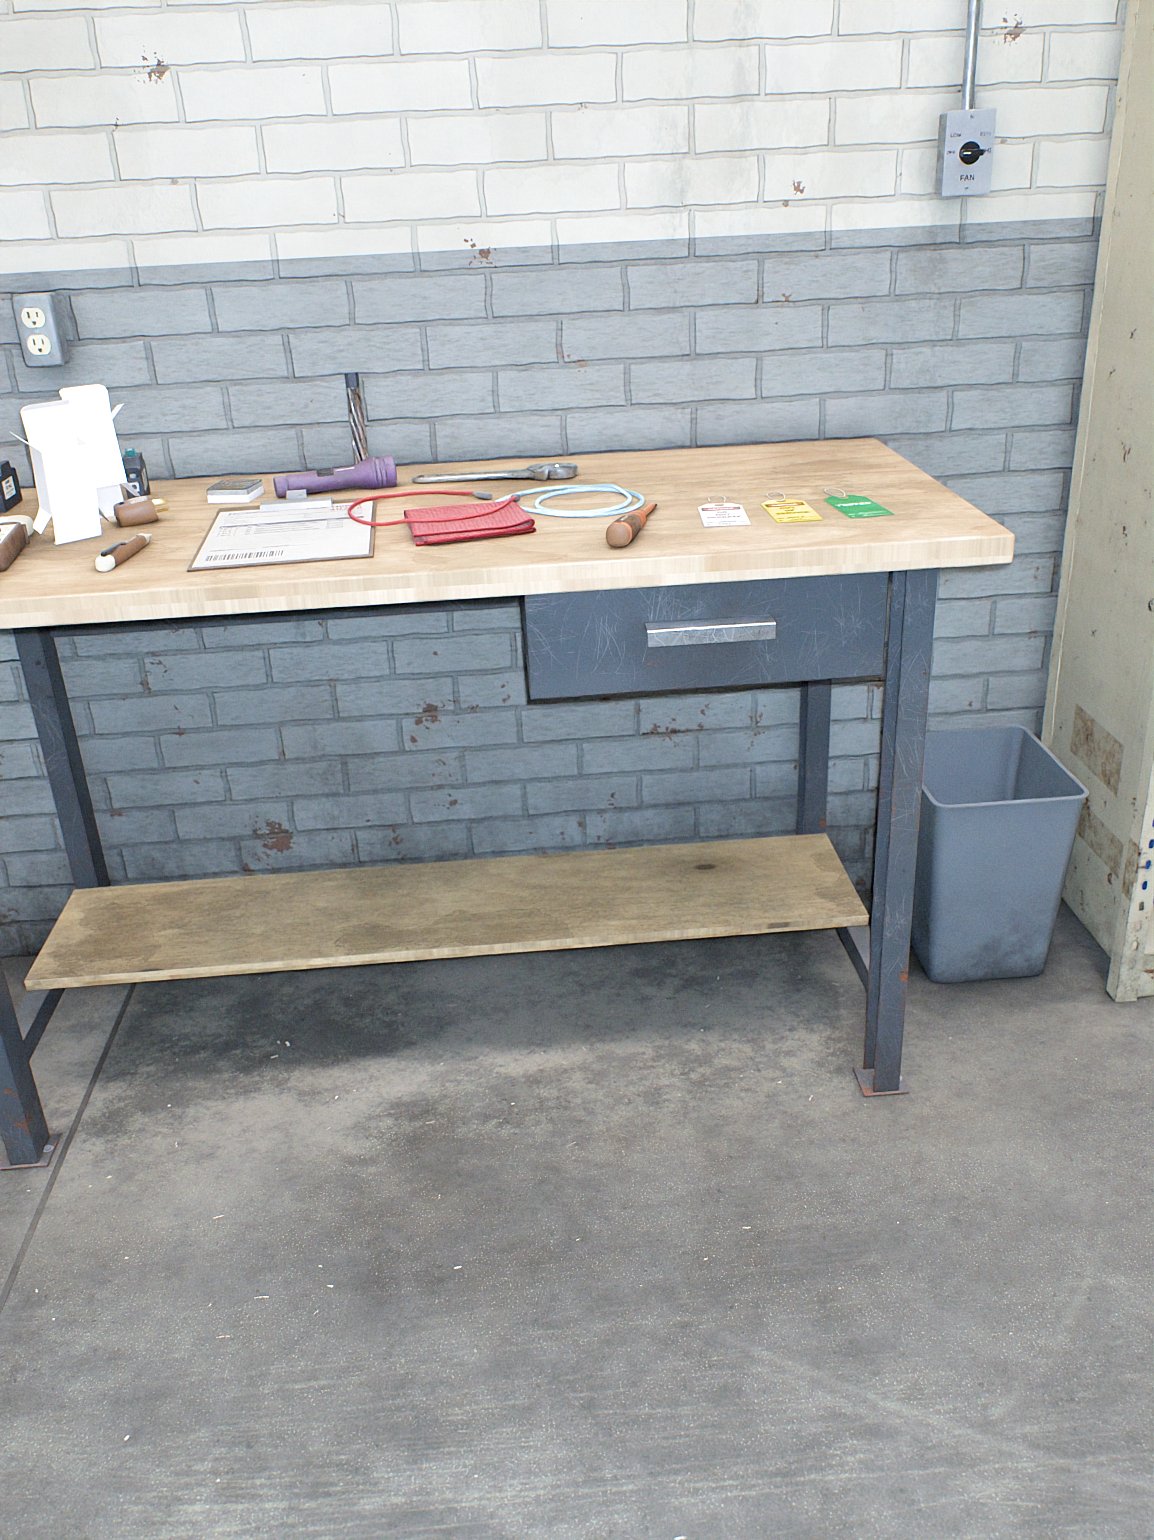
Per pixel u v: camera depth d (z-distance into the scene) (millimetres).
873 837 2482
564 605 1615
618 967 2336
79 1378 1585
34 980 2024
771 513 1725
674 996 2249
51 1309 1684
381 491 1948
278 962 2043
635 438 2129
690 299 2044
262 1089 2070
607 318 2047
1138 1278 1652
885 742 1803
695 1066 2074
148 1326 1652
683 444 2139
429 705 2301
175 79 1865
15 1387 1577
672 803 2419
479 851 2432
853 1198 1799
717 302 2049
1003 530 1604
